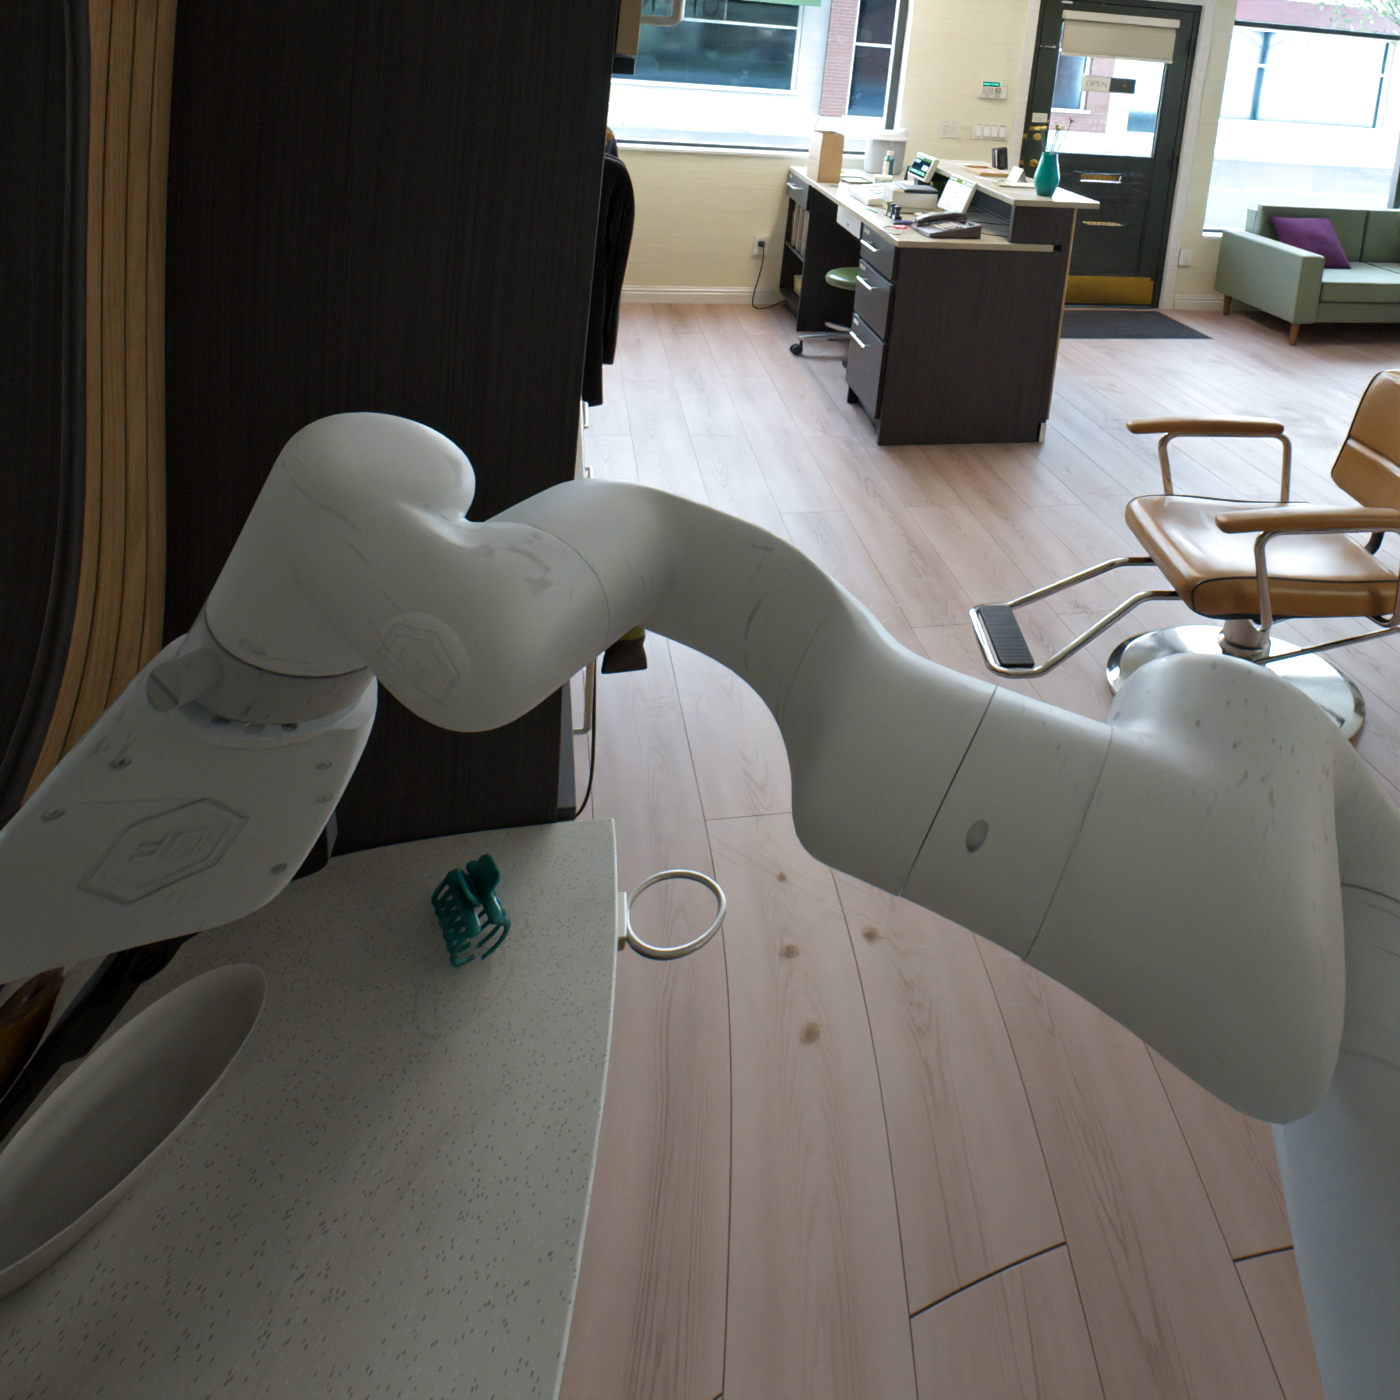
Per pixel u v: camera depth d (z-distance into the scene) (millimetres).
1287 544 2622
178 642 455
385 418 455
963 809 341
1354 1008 380
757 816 2063
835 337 5254
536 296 1013
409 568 385
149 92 852
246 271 945
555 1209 819
